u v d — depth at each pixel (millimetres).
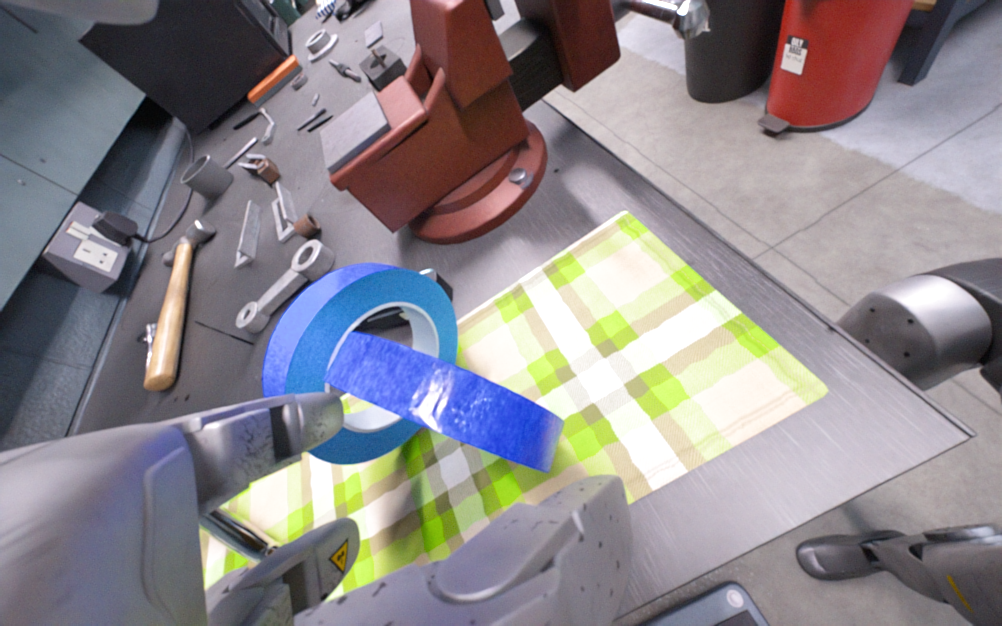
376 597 55
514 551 60
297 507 271
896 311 342
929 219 956
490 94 277
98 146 753
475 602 51
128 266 698
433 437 250
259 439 114
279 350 173
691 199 1288
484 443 131
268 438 119
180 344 468
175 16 798
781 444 171
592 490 80
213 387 396
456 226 325
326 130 314
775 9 1165
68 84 777
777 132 1224
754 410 180
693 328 211
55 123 697
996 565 318
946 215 944
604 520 76
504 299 281
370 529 238
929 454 149
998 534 442
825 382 174
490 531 68
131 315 598
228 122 947
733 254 222
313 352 174
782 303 198
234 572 125
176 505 68
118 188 779
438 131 282
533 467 145
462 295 303
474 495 220
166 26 803
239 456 104
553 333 249
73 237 596
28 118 656
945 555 395
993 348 307
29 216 566
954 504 714
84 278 597
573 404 220
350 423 208
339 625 50
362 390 135
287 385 167
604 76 1836
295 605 132
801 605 737
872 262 965
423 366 134
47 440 467
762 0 1128
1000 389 292
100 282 611
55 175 639
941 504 721
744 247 1128
